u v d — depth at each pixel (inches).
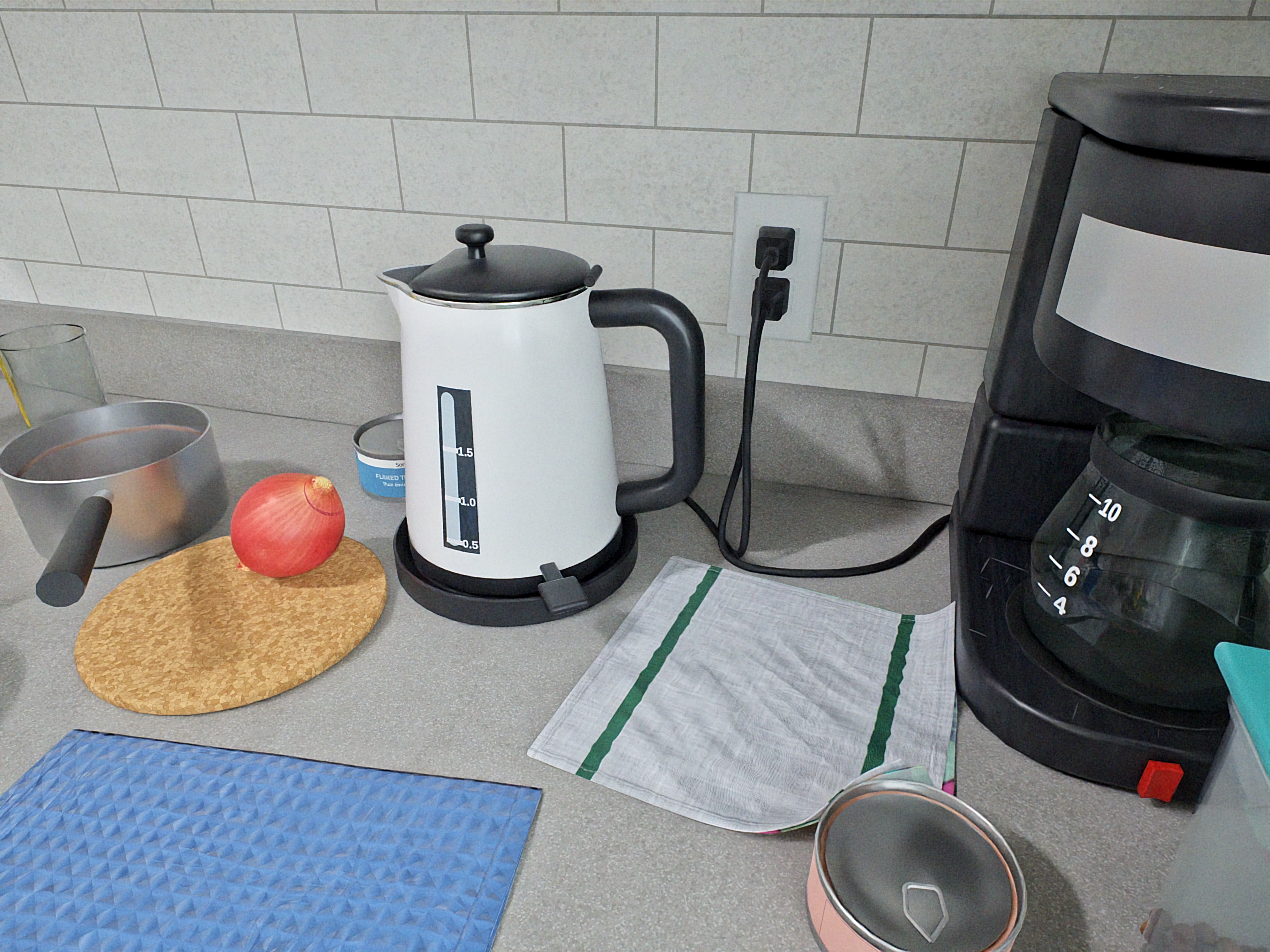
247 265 29.90
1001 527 21.78
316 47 25.38
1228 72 19.86
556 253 20.40
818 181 23.46
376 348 29.42
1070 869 14.98
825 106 22.49
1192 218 11.87
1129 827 15.79
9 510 25.68
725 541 23.37
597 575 21.60
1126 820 15.93
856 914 12.79
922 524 25.55
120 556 22.84
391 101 25.58
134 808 15.80
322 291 29.60
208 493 24.36
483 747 17.38
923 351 25.00
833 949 13.21
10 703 18.35
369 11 24.44
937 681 18.91
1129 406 13.44
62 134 29.27
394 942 13.50
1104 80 15.25
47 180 30.40
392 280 19.39
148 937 13.53
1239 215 11.39
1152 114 11.67
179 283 31.09
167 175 28.96
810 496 27.03
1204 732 15.92
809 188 23.61
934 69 21.41
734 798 16.18
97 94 28.14
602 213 25.54
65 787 16.17
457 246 27.36
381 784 16.41
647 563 23.50
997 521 21.73
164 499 22.93
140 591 21.45
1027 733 16.75
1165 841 15.53
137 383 33.28
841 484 27.20
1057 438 20.23
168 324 31.38
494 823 15.57
